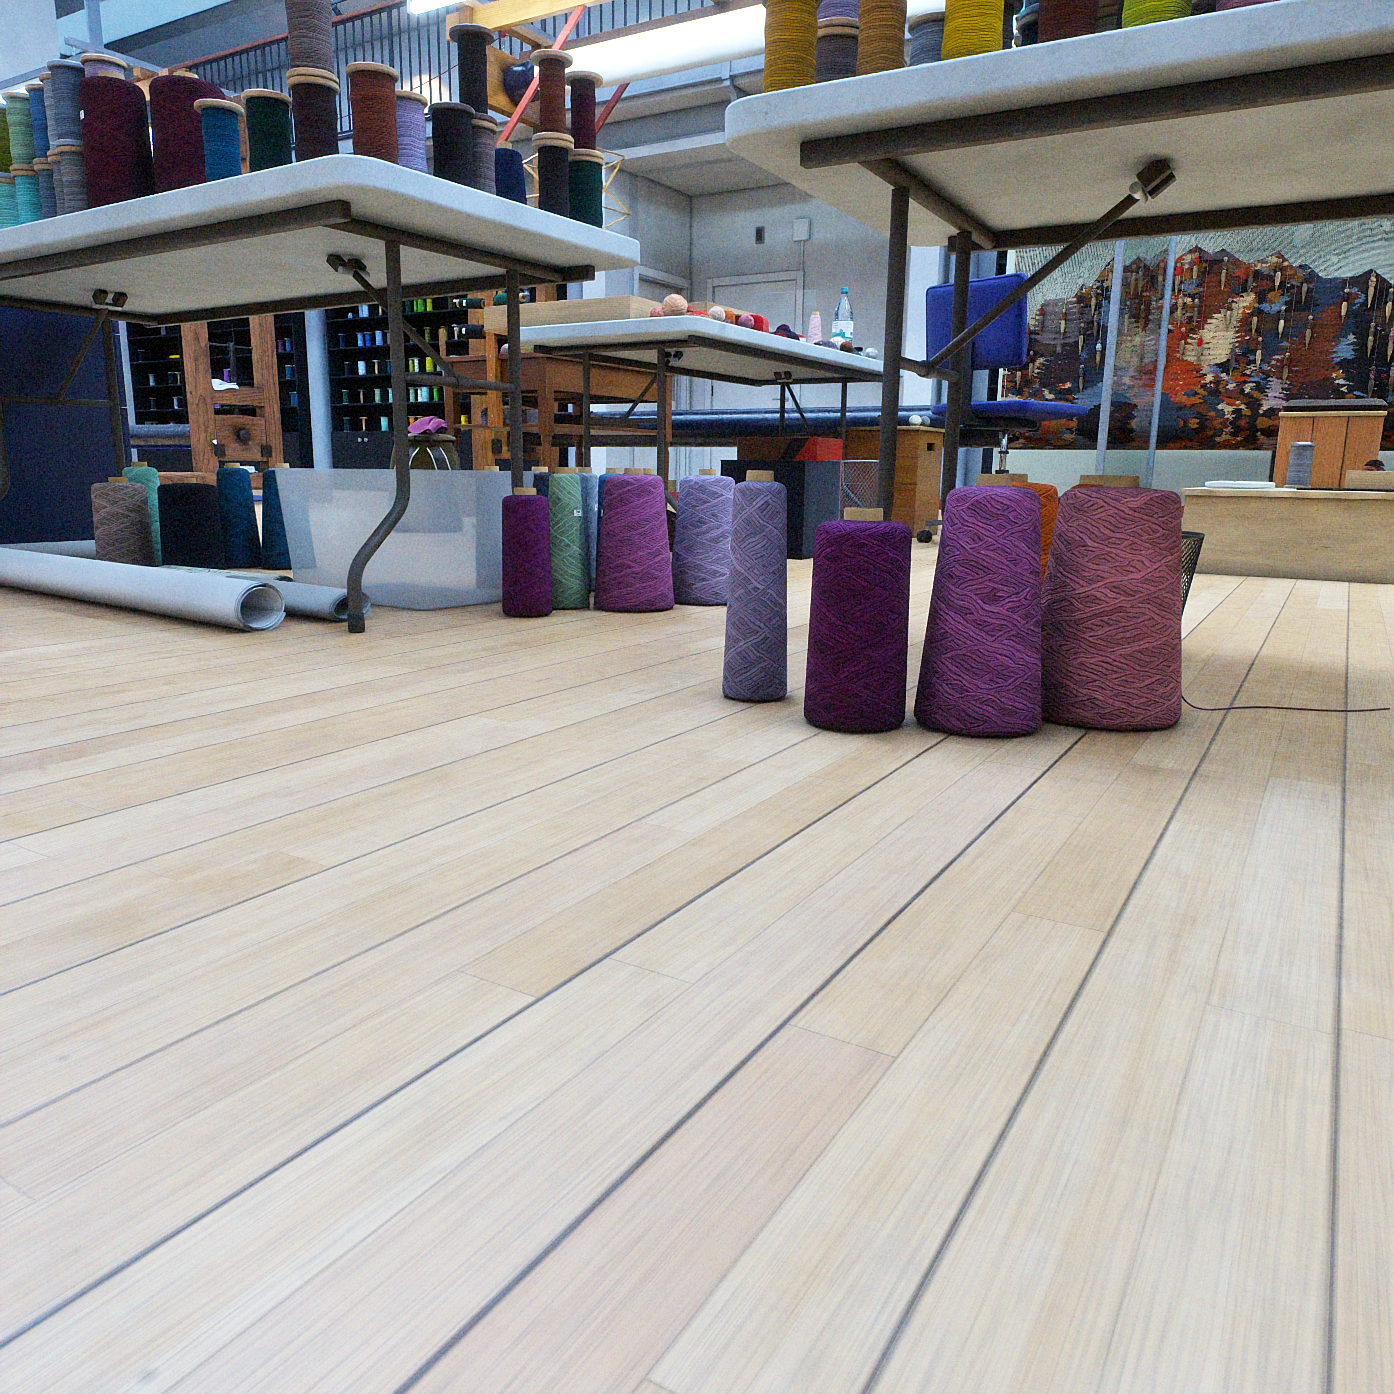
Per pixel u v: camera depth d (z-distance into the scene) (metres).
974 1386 0.344
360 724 1.208
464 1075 0.516
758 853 0.819
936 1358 0.355
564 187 2.002
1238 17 1.025
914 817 0.909
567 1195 0.432
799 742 1.153
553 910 0.709
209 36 15.085
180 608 1.931
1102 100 1.148
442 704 1.314
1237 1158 0.461
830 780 1.014
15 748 1.089
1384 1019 0.580
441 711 1.276
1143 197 1.428
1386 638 1.950
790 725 1.229
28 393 2.952
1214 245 4.227
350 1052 0.535
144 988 0.597
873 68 1.290
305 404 11.830
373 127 1.624
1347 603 2.480
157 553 2.898
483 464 6.108
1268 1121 0.487
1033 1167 0.453
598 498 2.388
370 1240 0.406
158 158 1.924
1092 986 0.614
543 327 3.436
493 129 1.885
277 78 16.285
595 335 3.339
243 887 0.741
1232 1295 0.384
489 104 5.812
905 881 0.767
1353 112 1.188
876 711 1.188
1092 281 4.483
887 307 1.466
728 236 10.233
